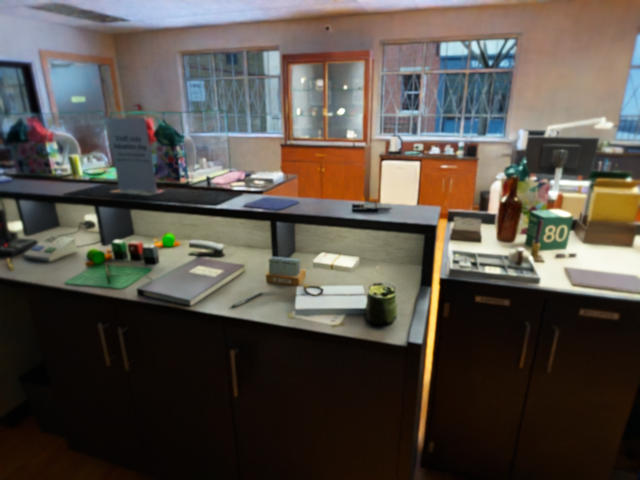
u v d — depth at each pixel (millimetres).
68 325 1418
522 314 1287
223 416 1316
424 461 1592
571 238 1674
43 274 1467
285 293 1305
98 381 1465
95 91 6567
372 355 1064
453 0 4494
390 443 1137
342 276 1429
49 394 1753
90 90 6591
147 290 1279
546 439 1398
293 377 1172
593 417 1321
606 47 4526
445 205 5159
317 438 1218
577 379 1298
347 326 1110
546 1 4550
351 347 1077
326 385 1143
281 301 1253
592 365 1269
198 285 1311
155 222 1846
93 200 1653
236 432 1321
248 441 1317
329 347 1099
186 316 1219
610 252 1515
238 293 1308
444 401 1477
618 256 1476
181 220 1796
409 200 5240
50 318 1438
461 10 4850
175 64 6235
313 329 1097
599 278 1268
